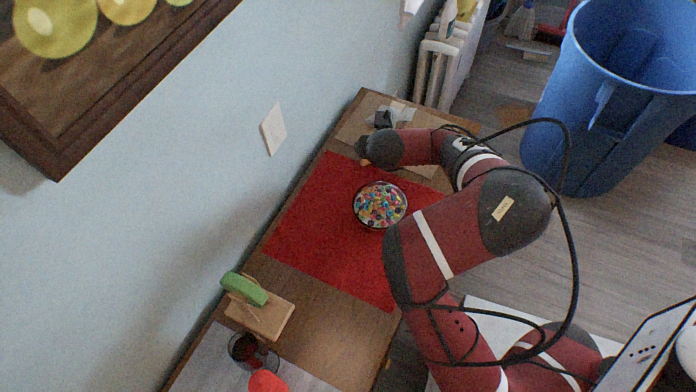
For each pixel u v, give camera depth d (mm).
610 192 2086
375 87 1647
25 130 454
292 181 1232
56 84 473
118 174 619
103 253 650
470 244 513
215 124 790
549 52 2578
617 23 1826
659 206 2029
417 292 540
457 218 519
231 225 992
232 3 672
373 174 1209
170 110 668
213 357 956
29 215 514
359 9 1214
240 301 836
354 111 1344
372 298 1010
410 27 1790
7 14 405
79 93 503
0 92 417
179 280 875
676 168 2141
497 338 1094
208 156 807
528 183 513
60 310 614
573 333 746
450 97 2122
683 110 1477
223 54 736
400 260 534
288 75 976
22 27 421
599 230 1978
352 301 1010
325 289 1030
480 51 2677
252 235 1118
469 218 514
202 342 976
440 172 1201
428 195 1160
